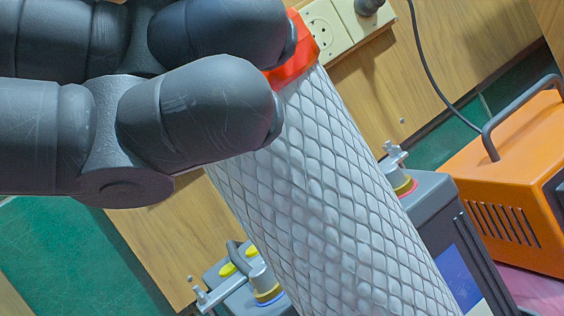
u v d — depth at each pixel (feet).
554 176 1.607
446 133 2.964
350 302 0.953
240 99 0.299
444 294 1.041
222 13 0.344
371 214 0.942
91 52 0.360
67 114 0.309
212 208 2.430
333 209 0.912
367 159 0.970
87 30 0.360
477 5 2.938
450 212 1.467
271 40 0.353
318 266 0.939
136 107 0.313
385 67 2.738
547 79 1.900
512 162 1.767
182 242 2.385
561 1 2.311
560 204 1.618
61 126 0.307
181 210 2.380
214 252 2.438
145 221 2.325
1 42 0.344
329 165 0.907
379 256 0.946
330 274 0.940
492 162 1.842
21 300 2.147
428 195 1.432
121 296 2.359
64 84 0.368
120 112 0.318
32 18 0.350
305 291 0.979
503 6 3.003
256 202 0.924
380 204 0.961
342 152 0.922
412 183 1.500
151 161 0.317
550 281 1.790
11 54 0.350
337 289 0.948
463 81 2.916
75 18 0.359
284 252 0.951
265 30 0.348
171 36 0.361
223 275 1.671
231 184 0.934
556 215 1.614
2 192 0.312
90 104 0.322
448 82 2.881
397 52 2.762
